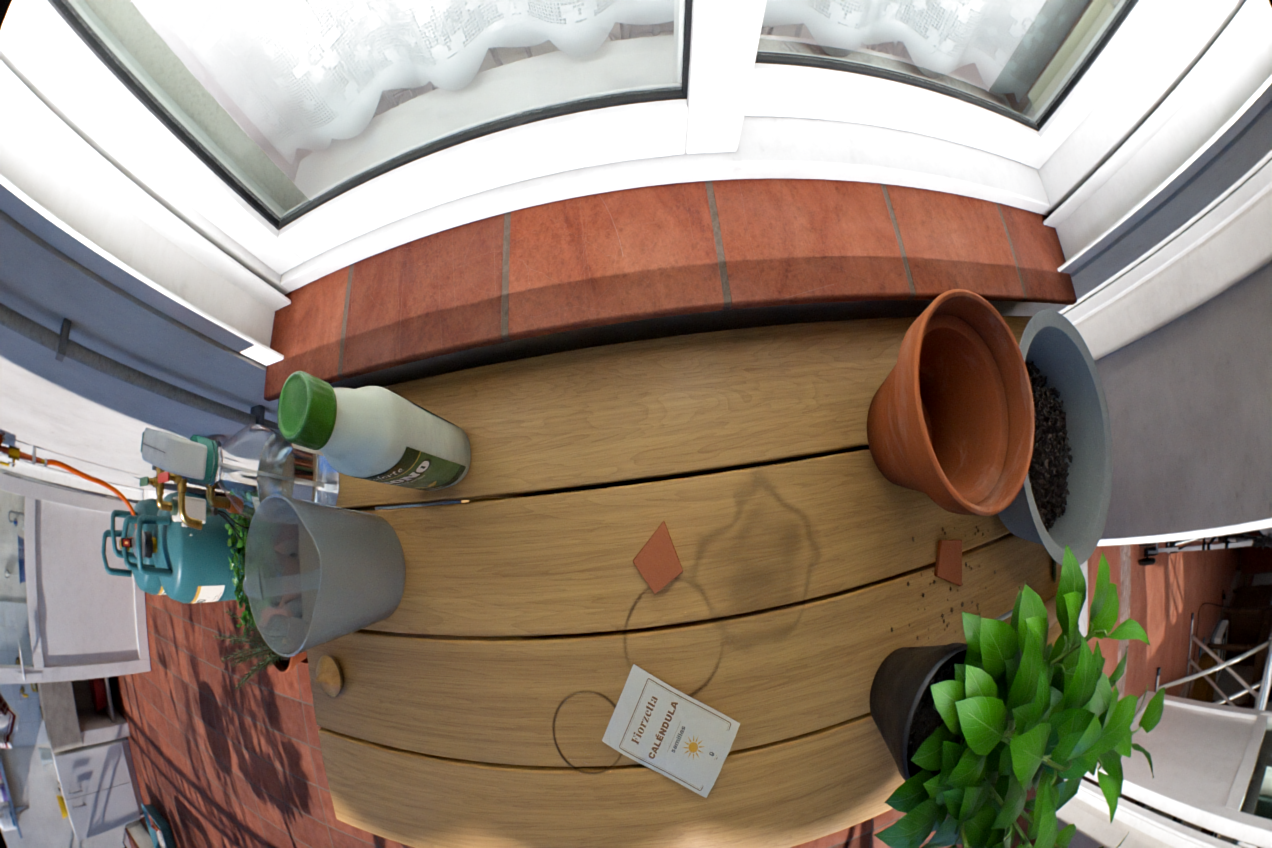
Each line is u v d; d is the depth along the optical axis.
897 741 0.253
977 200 0.349
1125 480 0.651
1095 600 0.131
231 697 0.987
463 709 0.355
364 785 0.341
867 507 0.368
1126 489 0.646
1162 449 0.490
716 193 0.355
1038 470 0.335
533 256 0.353
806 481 0.375
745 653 0.355
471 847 0.330
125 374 0.196
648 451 0.386
